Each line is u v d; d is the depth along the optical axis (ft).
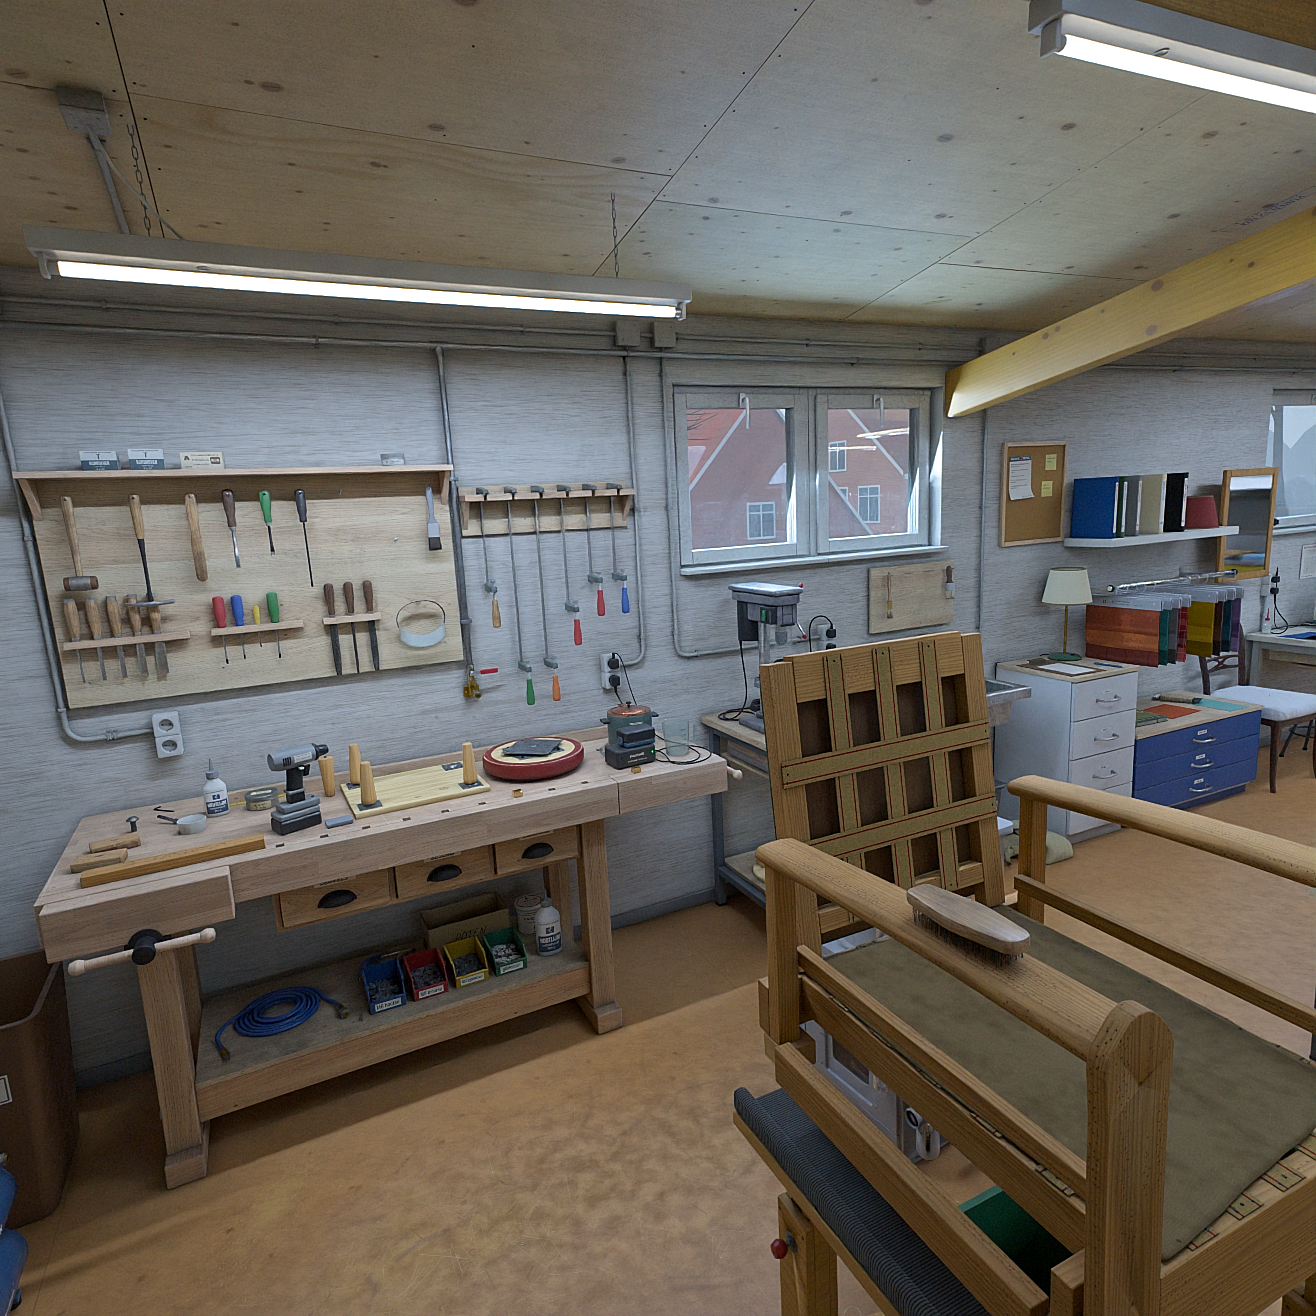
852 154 7.329
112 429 8.124
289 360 8.693
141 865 6.953
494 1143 7.724
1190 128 7.689
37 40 5.100
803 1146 5.028
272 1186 7.404
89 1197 7.437
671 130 6.643
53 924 6.436
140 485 8.202
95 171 6.387
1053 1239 5.681
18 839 8.279
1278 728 14.963
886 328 11.979
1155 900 11.548
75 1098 8.121
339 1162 7.617
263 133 6.132
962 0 5.638
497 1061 8.837
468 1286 6.363
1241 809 14.518
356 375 8.990
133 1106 8.521
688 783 9.020
